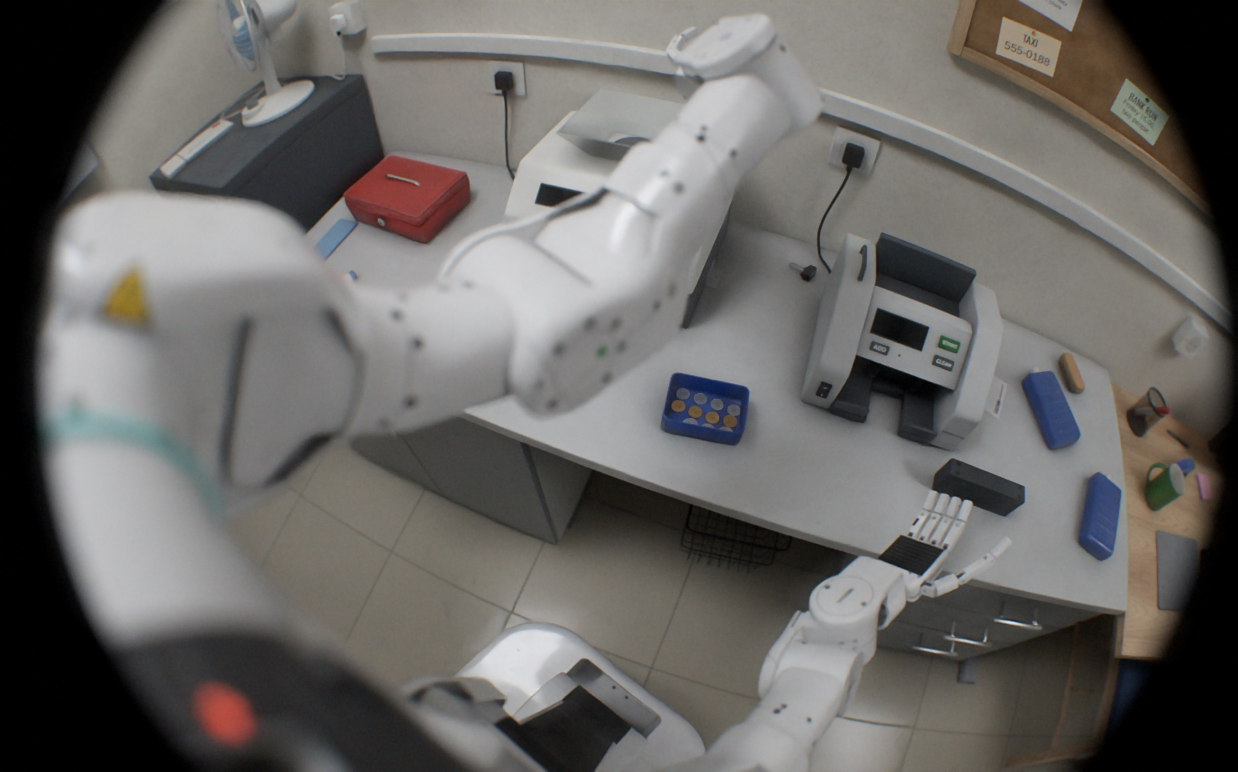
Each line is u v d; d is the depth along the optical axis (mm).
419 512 1484
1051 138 645
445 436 1011
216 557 95
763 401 842
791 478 768
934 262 777
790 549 1457
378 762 77
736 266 1011
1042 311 919
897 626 1018
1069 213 710
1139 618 596
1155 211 599
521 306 326
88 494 68
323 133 1032
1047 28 493
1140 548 683
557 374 331
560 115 1036
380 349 257
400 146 1251
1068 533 694
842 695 439
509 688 900
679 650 1292
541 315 314
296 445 240
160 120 866
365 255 1015
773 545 1333
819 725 400
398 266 995
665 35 818
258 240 187
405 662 1224
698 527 1495
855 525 724
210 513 112
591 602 1364
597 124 910
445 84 1048
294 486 1494
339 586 1328
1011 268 887
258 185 905
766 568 1425
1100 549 642
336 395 239
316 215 1122
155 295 121
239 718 57
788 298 969
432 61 1002
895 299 752
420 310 291
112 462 80
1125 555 653
